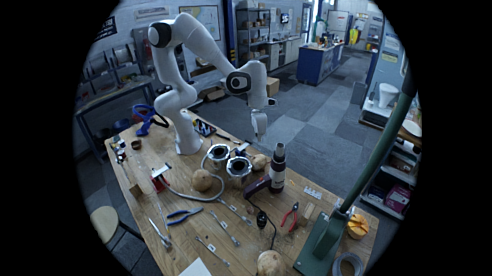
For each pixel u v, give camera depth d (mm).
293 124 2830
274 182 727
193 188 809
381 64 2562
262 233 626
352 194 416
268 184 741
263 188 796
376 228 590
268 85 3606
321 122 2850
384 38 2327
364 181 365
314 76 4100
